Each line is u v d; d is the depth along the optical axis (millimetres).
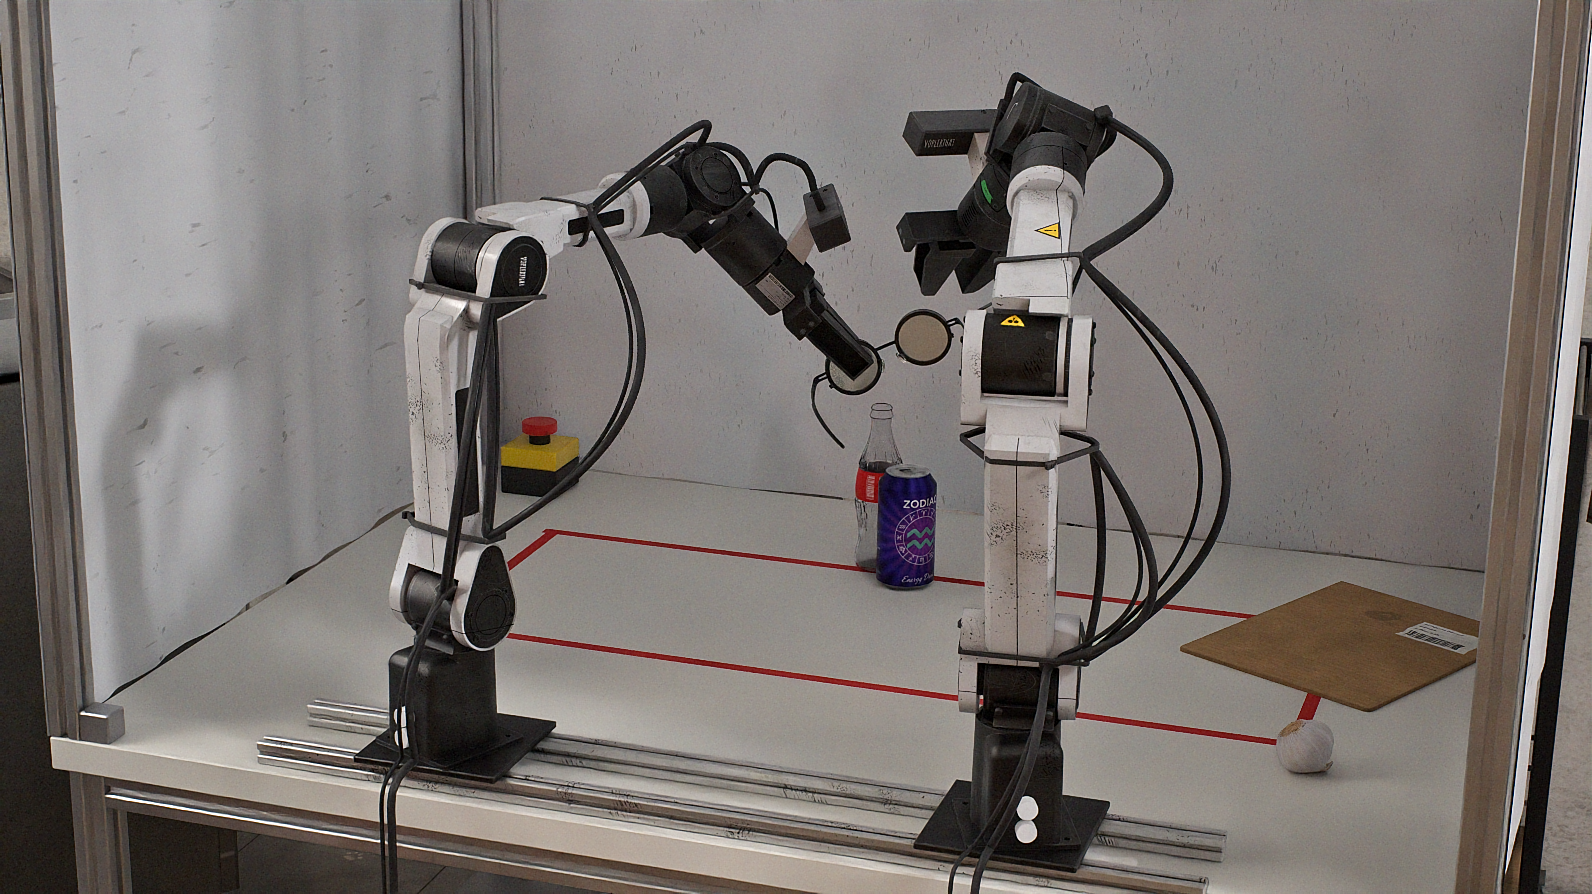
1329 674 2419
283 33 2517
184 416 2416
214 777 2197
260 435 2558
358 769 2166
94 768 2235
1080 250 2771
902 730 2287
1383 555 2753
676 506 2894
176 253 2373
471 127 2915
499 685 2374
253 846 3720
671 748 2241
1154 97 2698
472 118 2912
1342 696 2367
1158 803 2145
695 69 2850
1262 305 2719
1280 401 2740
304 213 2592
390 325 2810
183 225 2376
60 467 2164
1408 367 2691
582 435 3017
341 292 2683
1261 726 2307
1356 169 2652
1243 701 2363
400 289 2817
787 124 2832
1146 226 2738
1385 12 2601
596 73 2889
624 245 2933
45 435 2165
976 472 2876
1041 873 1994
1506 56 2574
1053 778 1980
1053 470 1844
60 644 2219
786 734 2274
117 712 2232
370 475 2790
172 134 2344
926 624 2545
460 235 2089
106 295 2264
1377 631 2532
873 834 2032
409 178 2802
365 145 2706
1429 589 2664
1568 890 3504
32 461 2169
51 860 3085
